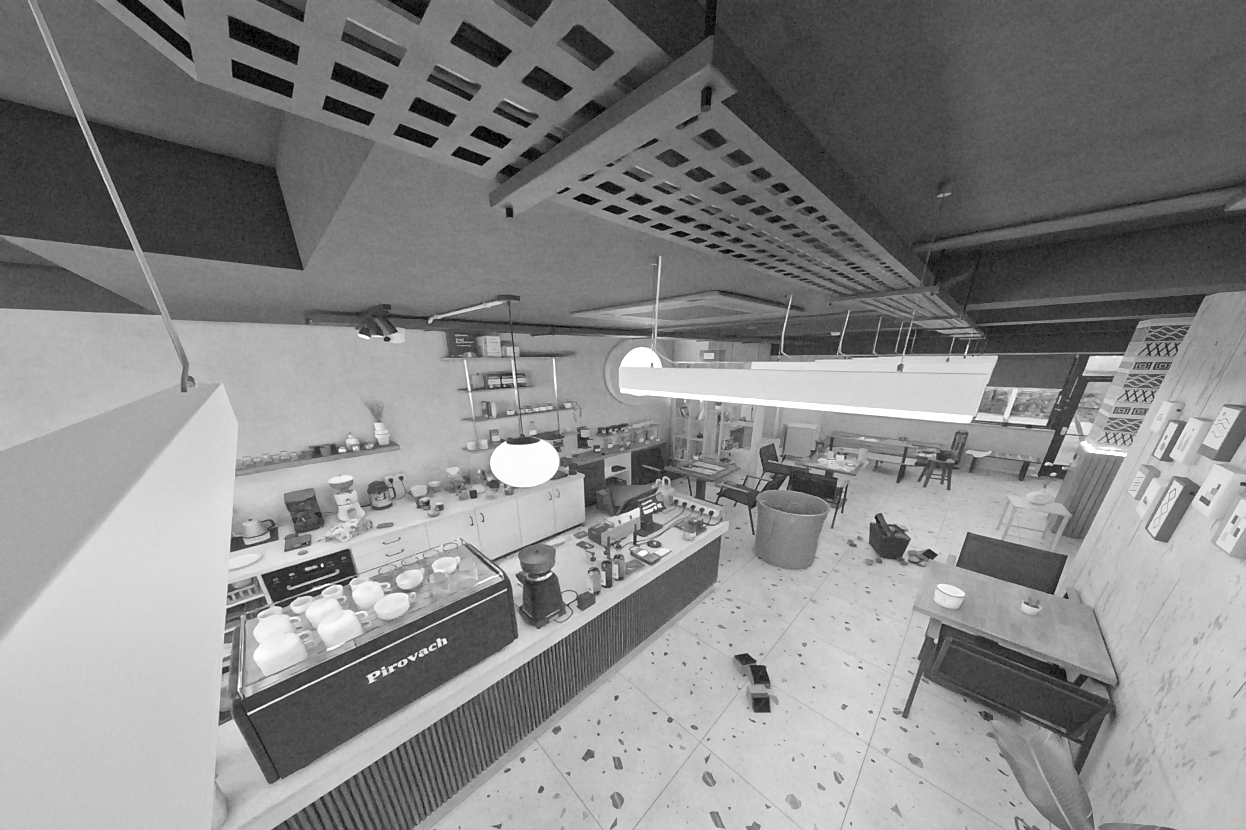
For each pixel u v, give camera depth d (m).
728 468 4.469
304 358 2.688
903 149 0.459
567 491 3.874
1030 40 0.301
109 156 0.790
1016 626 1.852
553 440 3.658
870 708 2.014
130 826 0.056
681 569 2.551
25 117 0.717
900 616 2.715
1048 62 0.324
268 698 0.992
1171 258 1.502
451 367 3.431
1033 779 0.948
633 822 1.533
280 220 0.990
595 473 4.637
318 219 0.747
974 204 0.633
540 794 1.635
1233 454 1.329
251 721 0.982
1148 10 0.275
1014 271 1.808
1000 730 1.019
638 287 1.358
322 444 2.883
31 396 1.954
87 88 0.674
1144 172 0.526
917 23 0.284
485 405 3.616
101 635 0.065
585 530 2.683
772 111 0.333
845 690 2.123
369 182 0.529
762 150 0.350
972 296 1.931
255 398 2.557
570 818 1.549
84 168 0.773
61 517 0.080
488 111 0.290
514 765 1.752
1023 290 1.802
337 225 0.696
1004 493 5.055
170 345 2.241
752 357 7.590
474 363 3.573
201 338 2.321
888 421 6.876
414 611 1.239
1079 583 2.270
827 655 2.371
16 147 0.718
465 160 0.381
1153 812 1.159
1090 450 3.637
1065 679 1.796
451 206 0.615
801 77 0.338
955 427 6.219
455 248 0.851
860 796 1.614
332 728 1.127
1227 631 1.111
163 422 0.201
